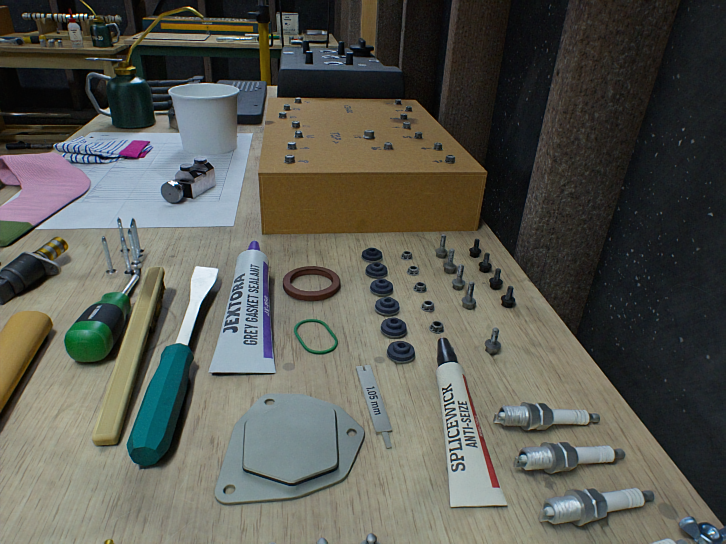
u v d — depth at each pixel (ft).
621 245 1.860
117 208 2.185
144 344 1.343
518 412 1.174
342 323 1.539
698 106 1.493
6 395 1.177
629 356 1.837
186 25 7.798
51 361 1.341
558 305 2.093
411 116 2.762
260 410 1.209
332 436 1.134
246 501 1.003
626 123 1.732
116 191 2.346
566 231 1.919
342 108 2.858
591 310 2.063
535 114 2.501
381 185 1.989
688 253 1.546
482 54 2.847
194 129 2.771
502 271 1.854
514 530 0.982
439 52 4.046
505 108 2.843
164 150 2.892
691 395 1.556
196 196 2.327
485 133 3.077
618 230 1.875
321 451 1.097
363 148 2.220
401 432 1.182
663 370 1.670
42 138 8.231
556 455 1.068
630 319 1.823
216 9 10.104
